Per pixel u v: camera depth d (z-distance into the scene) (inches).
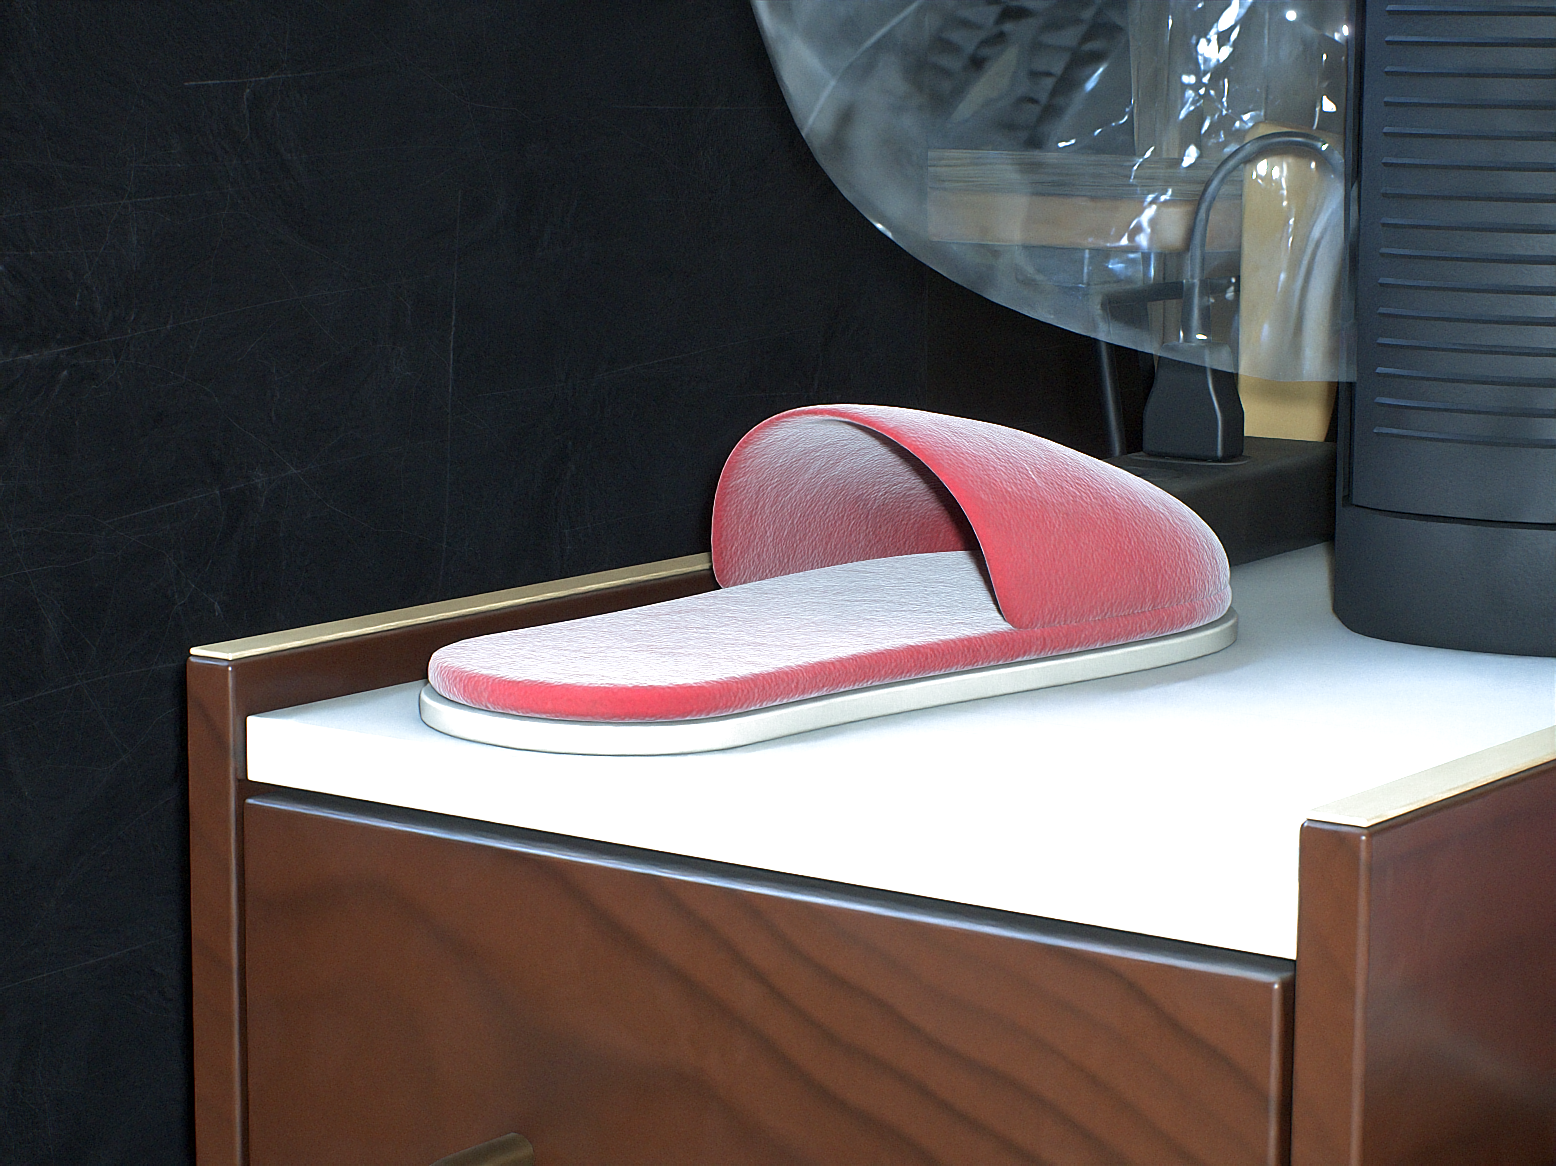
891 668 32.11
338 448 37.87
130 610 35.80
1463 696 33.13
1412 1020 26.41
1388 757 30.46
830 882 28.92
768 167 43.15
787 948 28.63
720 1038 29.12
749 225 42.96
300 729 31.56
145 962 36.40
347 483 38.03
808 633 32.83
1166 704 32.67
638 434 41.70
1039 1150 27.50
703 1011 29.19
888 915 28.06
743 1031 28.98
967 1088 27.81
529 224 39.89
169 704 36.33
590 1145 30.02
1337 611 36.53
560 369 40.52
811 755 30.41
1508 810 27.33
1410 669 34.44
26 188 34.27
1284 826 27.91
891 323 45.47
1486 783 27.11
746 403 43.23
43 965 35.34
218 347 36.40
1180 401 40.77
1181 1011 26.65
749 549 35.42
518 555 40.26
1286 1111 26.40
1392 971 26.09
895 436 33.13
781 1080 28.82
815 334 44.19
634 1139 29.75
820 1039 28.55
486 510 39.77
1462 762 27.58
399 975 31.02
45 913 35.30
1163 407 40.89
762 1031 28.87
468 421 39.41
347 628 33.06
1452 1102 27.05
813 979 28.52
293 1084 31.89
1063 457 34.45
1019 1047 27.50
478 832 30.56
